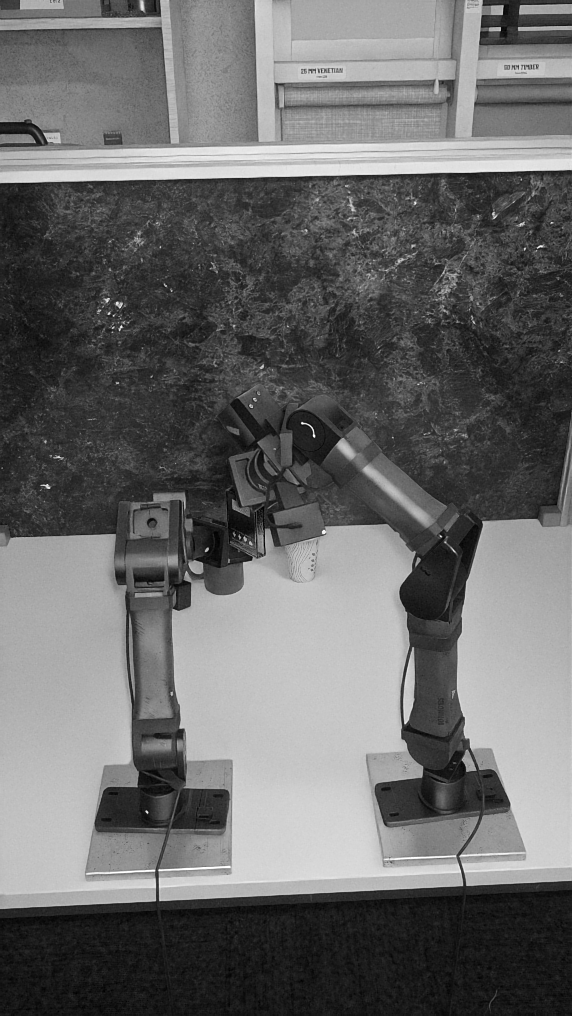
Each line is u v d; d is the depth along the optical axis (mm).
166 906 1245
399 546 1937
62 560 1908
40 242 1669
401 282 1739
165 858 1226
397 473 1098
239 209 1656
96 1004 1797
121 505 1244
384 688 1544
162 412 1855
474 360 1828
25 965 1871
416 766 1365
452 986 1292
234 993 1812
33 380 1806
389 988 1817
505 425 1906
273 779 1369
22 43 2076
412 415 1884
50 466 1906
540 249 1719
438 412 1884
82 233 1664
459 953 1880
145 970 1858
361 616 1722
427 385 1851
